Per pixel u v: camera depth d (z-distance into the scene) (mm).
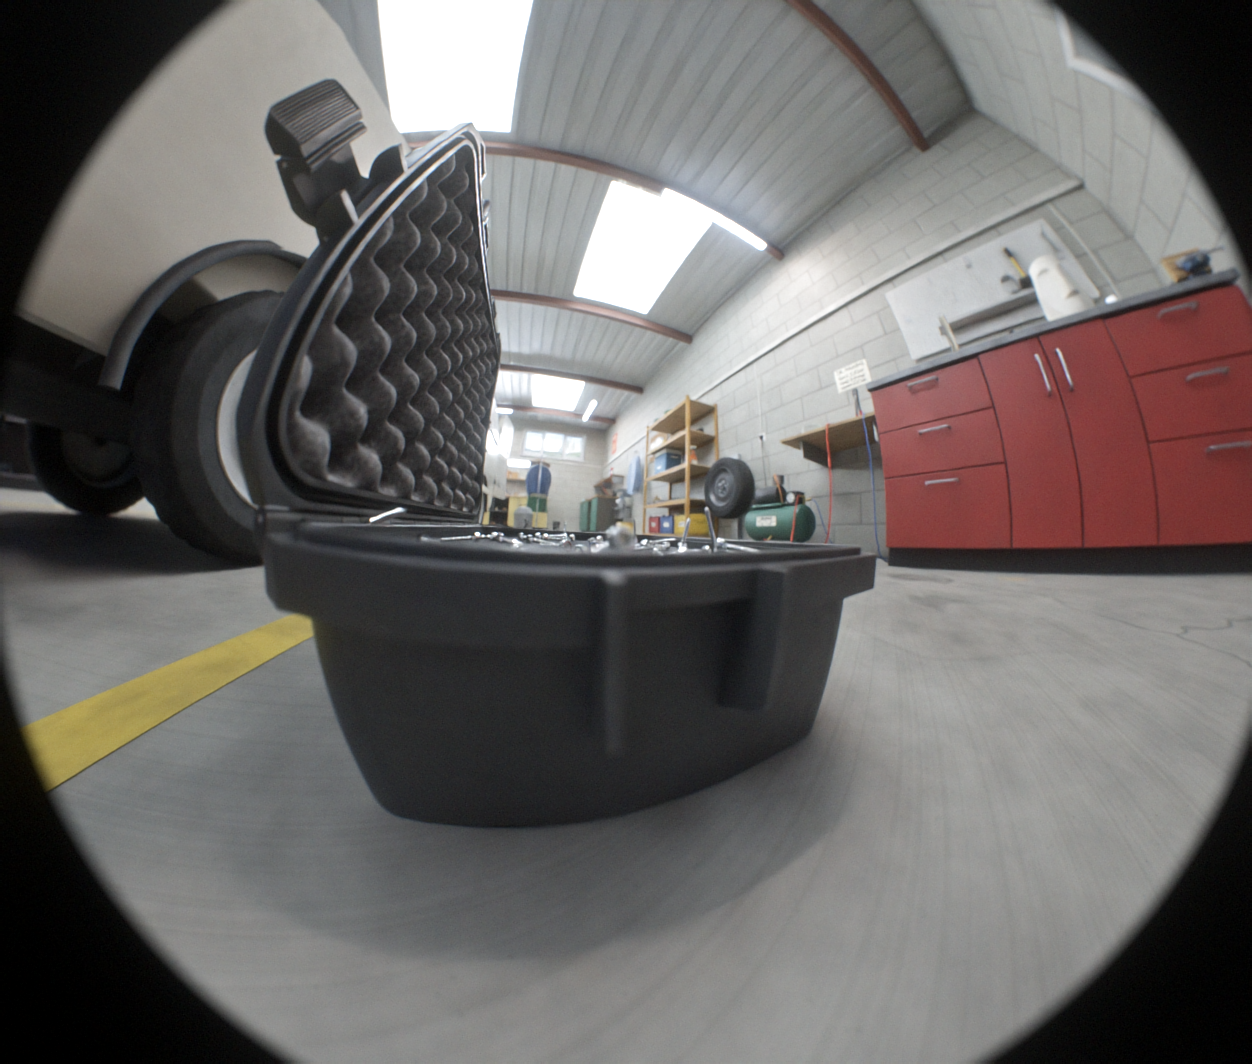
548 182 1292
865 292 1223
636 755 82
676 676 89
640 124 779
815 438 1509
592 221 1800
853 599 464
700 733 93
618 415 7224
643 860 54
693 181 1319
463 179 89
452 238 139
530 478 5557
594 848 59
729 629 98
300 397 52
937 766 54
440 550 60
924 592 420
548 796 69
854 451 1552
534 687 72
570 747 74
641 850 59
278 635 108
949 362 559
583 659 78
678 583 77
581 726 76
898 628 269
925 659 169
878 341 1249
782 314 2079
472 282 221
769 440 2368
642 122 761
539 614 64
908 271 858
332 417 80
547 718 73
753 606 88
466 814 55
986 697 75
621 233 1978
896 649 212
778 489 1942
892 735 96
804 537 1681
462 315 223
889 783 62
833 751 103
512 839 55
